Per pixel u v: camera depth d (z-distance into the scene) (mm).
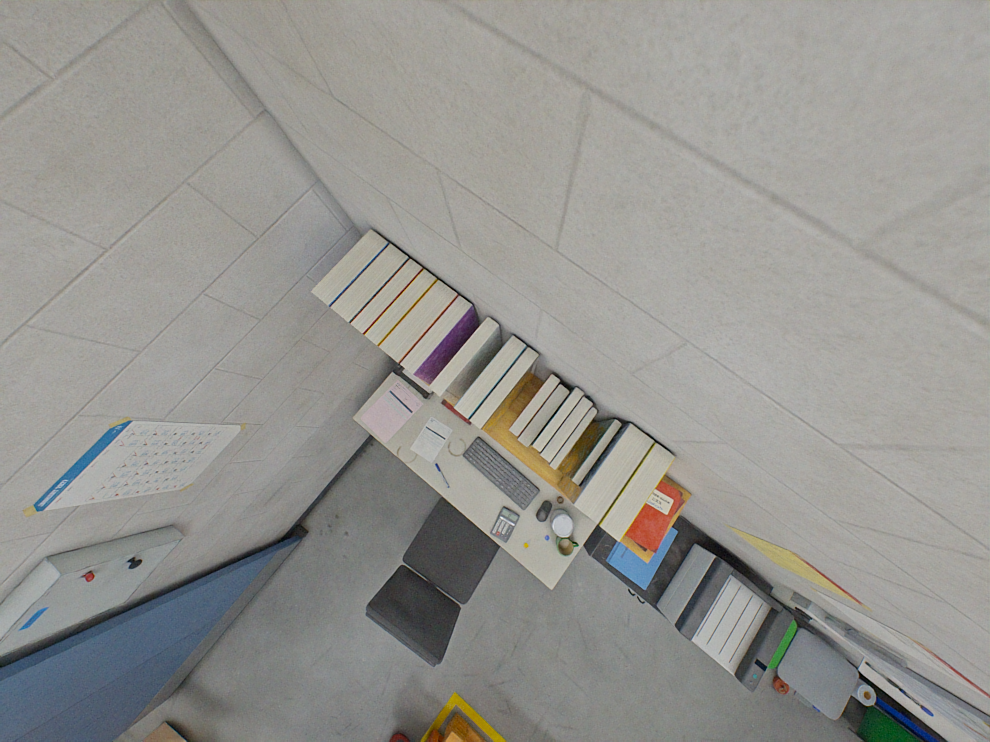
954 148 144
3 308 589
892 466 339
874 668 1355
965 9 117
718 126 195
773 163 192
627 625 2265
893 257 192
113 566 1083
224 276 869
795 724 2141
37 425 739
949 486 310
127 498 1056
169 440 1047
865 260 202
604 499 799
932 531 386
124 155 593
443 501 2012
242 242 853
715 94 184
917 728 1732
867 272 207
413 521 2416
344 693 2202
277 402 1361
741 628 1427
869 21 132
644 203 274
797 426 391
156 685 1910
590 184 295
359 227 1084
